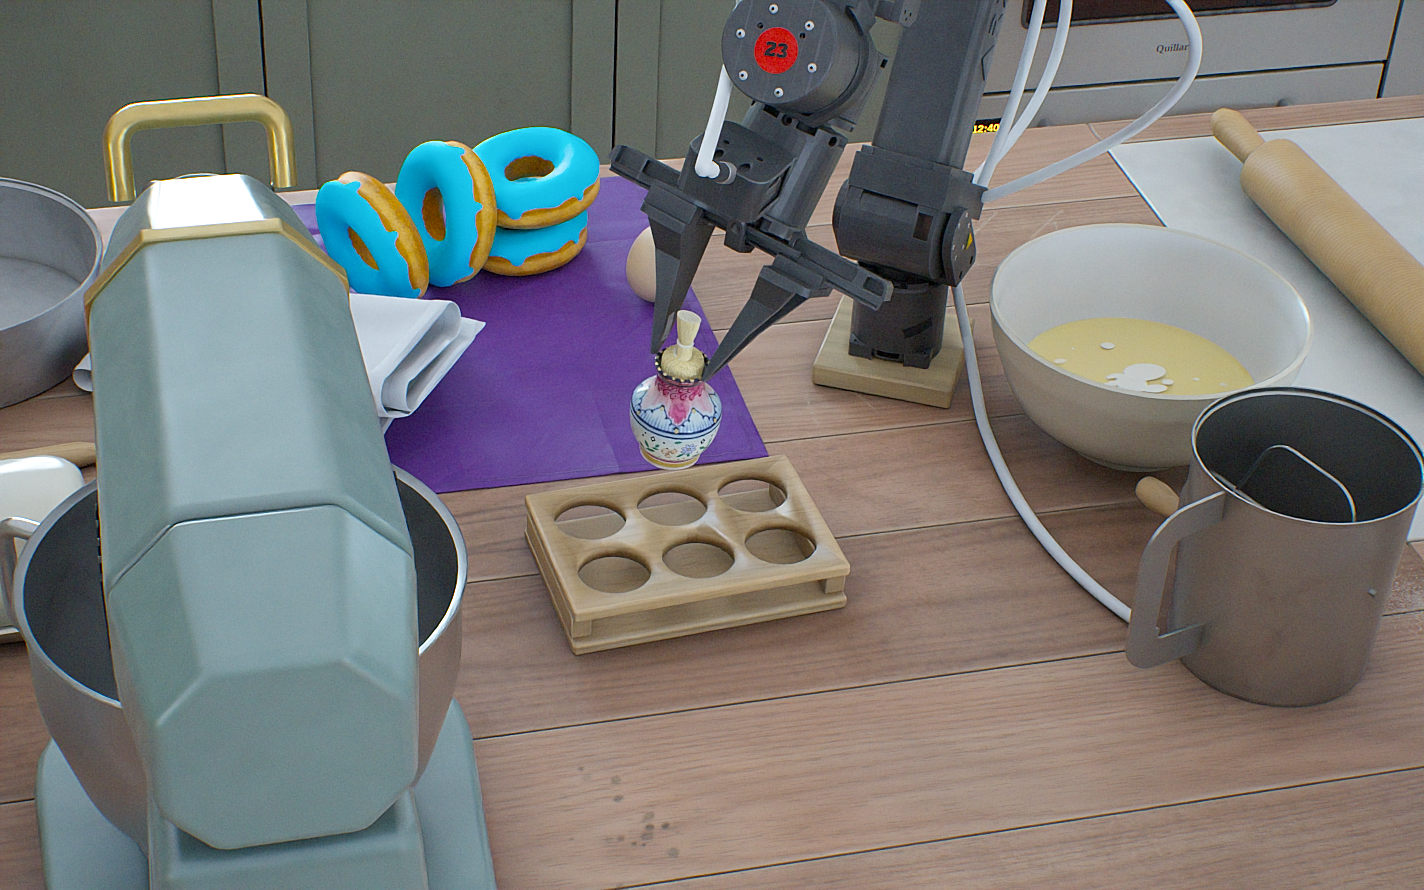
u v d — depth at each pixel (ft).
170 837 3.015
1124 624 4.628
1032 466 5.030
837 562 4.580
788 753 4.304
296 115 10.163
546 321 5.387
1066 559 4.741
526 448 5.007
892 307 5.134
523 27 10.208
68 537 3.834
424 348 4.936
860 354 5.236
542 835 4.117
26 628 3.578
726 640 4.545
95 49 9.809
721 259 5.641
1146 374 5.108
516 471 4.941
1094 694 4.463
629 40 10.333
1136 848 4.147
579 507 4.857
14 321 5.299
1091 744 4.354
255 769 2.842
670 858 4.085
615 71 10.433
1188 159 6.115
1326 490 4.600
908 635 4.577
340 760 2.865
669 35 10.395
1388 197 5.999
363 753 2.867
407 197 5.472
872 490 4.941
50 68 9.810
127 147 3.542
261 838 2.907
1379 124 6.307
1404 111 6.371
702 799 4.202
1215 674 4.467
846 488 4.943
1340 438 4.533
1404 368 5.382
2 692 4.352
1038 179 4.993
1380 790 4.286
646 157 4.430
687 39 10.427
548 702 4.387
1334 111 6.355
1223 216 5.892
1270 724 4.415
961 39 4.919
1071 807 4.222
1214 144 6.184
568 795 4.197
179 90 10.000
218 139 10.170
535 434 5.048
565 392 5.175
